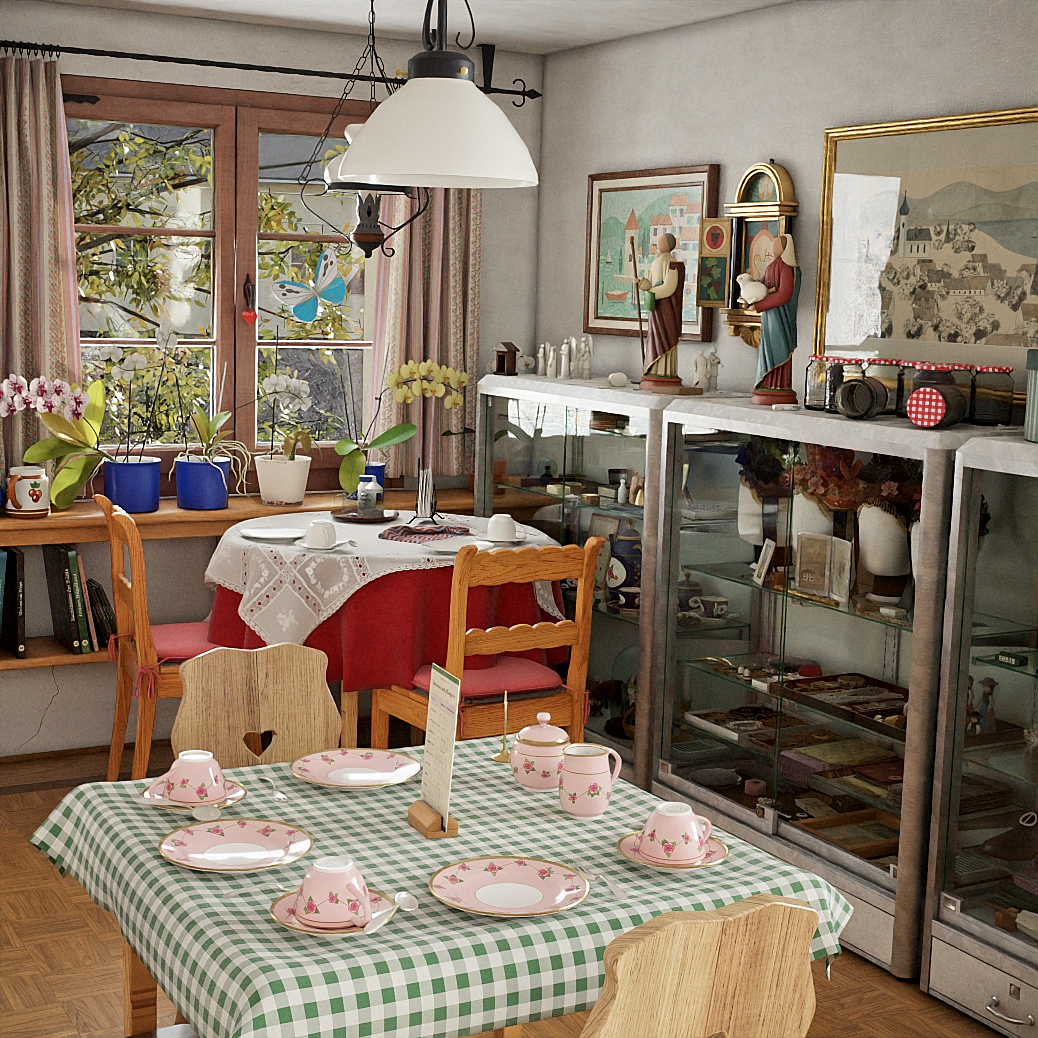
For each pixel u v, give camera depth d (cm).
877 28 413.5
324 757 251.2
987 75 381.7
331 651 433.2
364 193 428.3
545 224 562.4
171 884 199.6
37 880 405.6
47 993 342.2
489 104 204.6
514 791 242.5
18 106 470.1
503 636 409.3
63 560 474.1
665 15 469.5
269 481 505.2
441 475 562.1
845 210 424.9
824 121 432.8
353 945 183.7
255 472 529.2
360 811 231.2
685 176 484.5
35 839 230.9
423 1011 178.7
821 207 430.5
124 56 479.3
